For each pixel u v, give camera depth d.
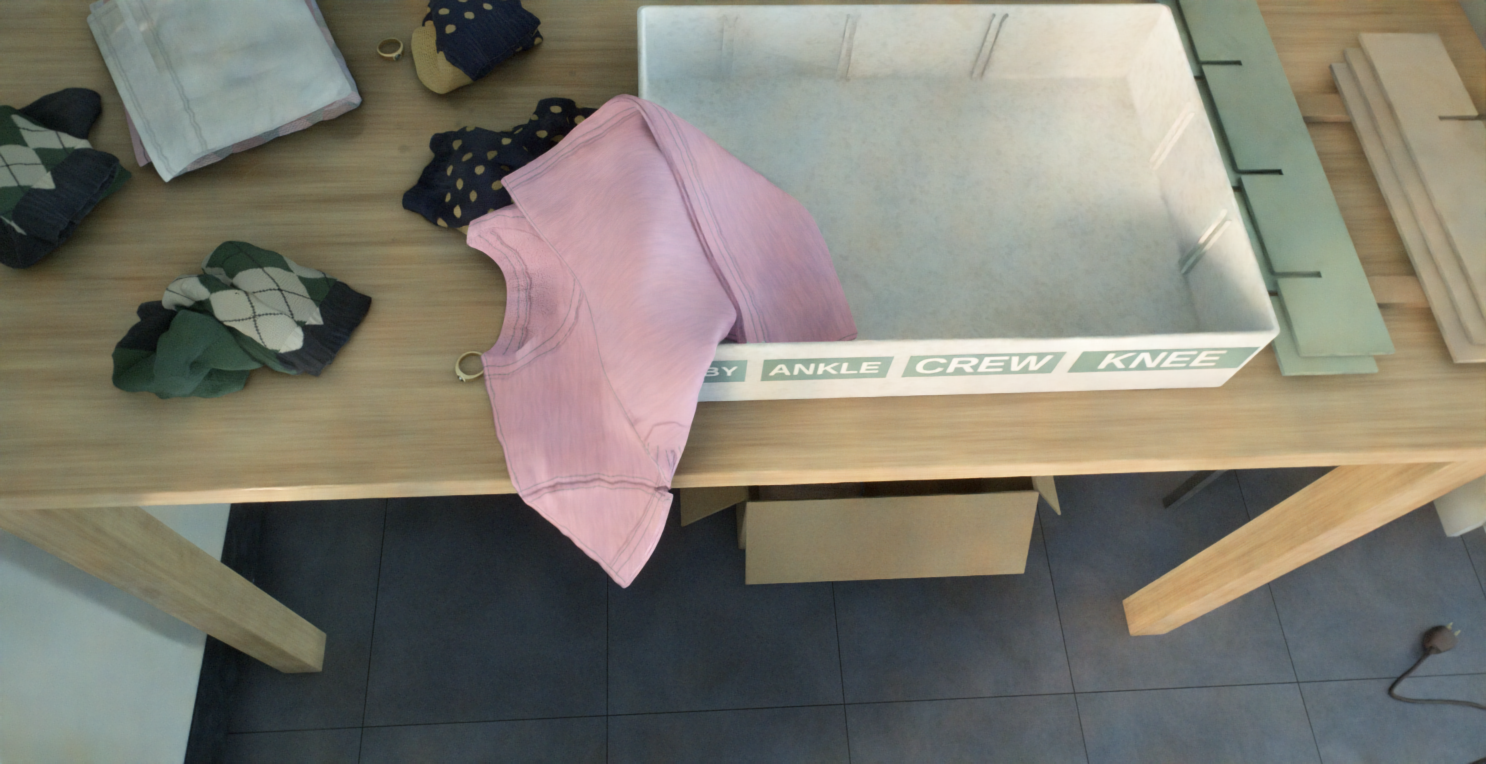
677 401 0.577
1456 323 0.693
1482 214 0.728
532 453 0.626
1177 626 1.299
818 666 1.306
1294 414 0.669
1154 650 1.333
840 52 0.757
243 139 0.712
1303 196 0.733
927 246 0.714
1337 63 0.801
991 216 0.728
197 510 1.180
